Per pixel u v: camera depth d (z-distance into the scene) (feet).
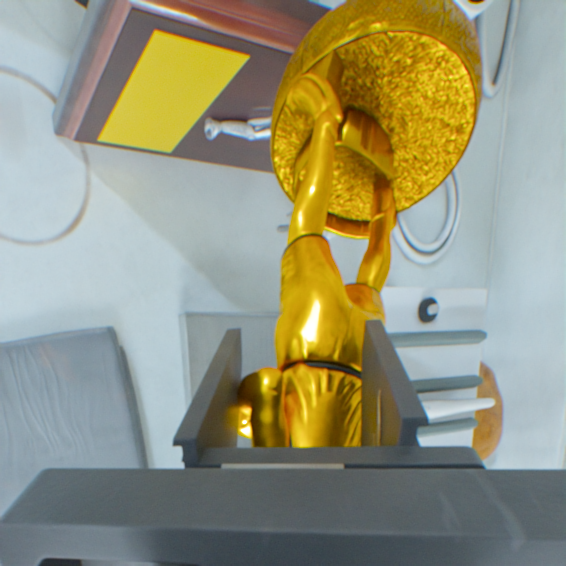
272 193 1.155
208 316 1.146
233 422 0.461
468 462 0.270
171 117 0.858
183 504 0.245
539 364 1.455
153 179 1.031
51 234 0.972
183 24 0.649
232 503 0.241
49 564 0.280
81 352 1.024
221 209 1.110
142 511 0.244
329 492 0.240
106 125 0.870
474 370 1.186
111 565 0.317
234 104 0.835
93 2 0.649
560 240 1.345
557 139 1.306
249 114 0.868
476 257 1.495
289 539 0.220
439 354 1.121
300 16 0.684
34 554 0.260
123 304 1.065
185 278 1.112
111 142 0.929
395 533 0.208
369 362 0.427
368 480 0.245
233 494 0.248
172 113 0.846
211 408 0.342
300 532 0.217
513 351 1.514
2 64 0.873
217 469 0.271
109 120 0.855
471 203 1.434
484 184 1.439
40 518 0.249
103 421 1.073
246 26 0.673
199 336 1.148
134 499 0.255
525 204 1.405
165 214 1.059
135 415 1.114
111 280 1.042
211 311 1.159
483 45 1.290
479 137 1.389
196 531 0.228
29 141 0.918
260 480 0.256
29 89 0.899
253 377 0.455
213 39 0.679
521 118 1.372
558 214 1.338
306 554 0.224
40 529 0.248
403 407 0.296
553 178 1.332
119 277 1.048
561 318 1.380
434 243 1.385
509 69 1.368
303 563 0.227
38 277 0.980
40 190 0.945
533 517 0.207
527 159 1.378
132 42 0.675
